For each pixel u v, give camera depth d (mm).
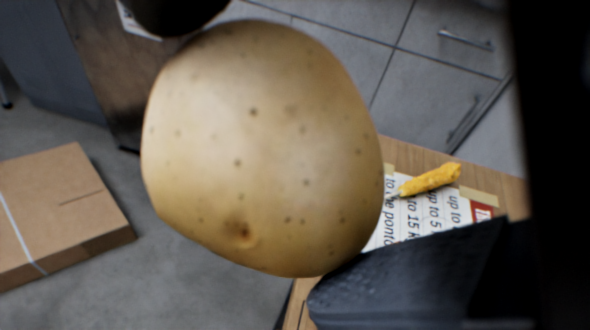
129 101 1254
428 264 64
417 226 321
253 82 53
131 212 1373
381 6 832
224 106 54
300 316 251
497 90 939
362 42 914
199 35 58
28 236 1124
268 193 59
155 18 56
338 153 58
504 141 865
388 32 878
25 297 1126
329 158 58
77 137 1530
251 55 54
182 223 71
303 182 58
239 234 68
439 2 798
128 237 1273
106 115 1346
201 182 59
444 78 945
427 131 1101
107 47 1079
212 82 54
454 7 799
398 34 877
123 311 1159
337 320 74
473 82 936
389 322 60
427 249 69
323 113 56
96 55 1115
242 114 54
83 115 1561
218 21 955
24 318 1091
